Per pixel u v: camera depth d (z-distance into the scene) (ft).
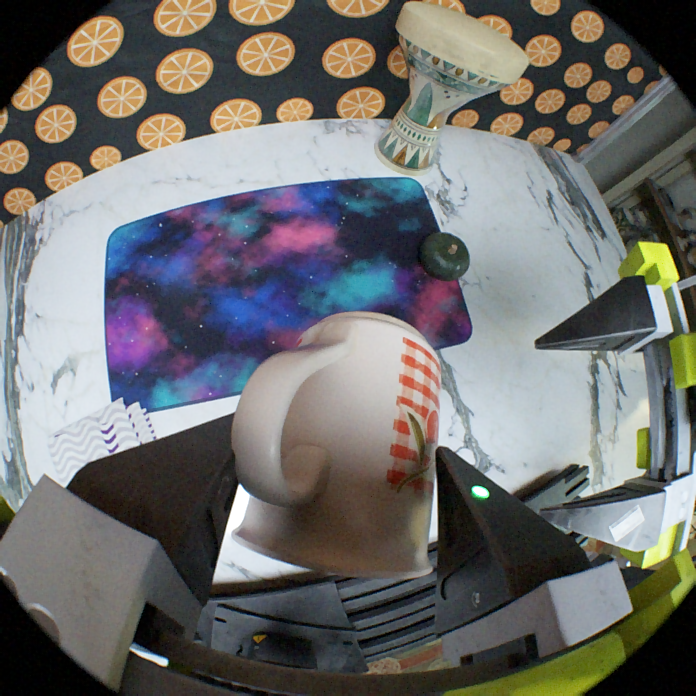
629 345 0.342
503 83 0.760
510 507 0.211
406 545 0.265
